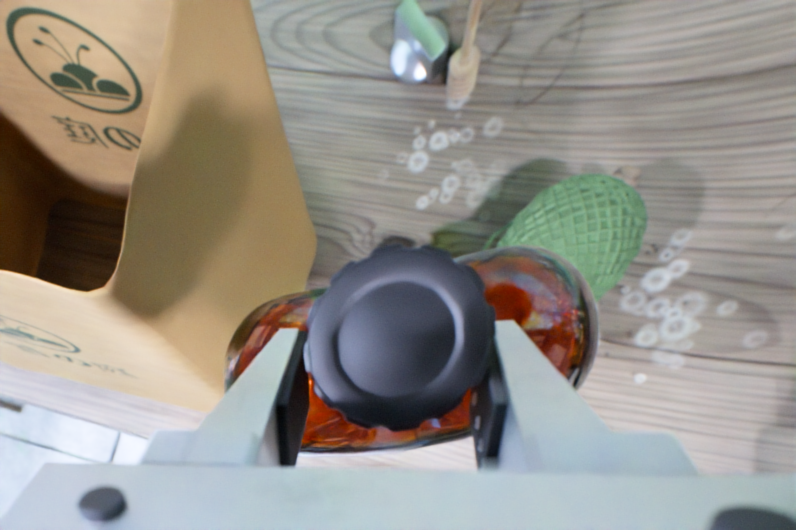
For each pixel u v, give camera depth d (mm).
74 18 382
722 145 496
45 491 84
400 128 553
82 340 401
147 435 610
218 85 317
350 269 113
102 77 425
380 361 113
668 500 69
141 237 283
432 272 109
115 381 562
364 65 562
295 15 579
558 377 110
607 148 513
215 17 297
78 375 589
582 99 518
